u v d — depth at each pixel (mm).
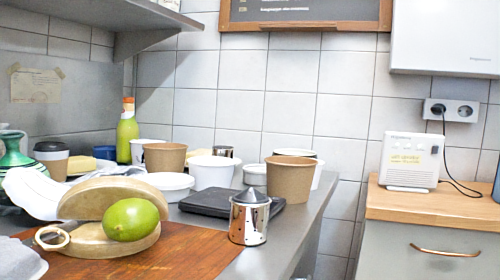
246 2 982
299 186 617
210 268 363
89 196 387
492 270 588
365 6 884
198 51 1062
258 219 426
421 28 753
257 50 1004
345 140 963
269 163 627
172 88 1107
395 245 639
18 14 713
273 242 446
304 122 992
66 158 627
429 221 591
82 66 925
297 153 931
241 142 1058
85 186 386
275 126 1020
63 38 851
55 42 828
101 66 995
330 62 946
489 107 836
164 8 796
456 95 857
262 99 1020
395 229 636
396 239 638
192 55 1070
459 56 736
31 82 776
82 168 753
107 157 917
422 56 762
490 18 702
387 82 908
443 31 739
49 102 836
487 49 715
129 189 399
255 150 1048
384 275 653
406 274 639
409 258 634
